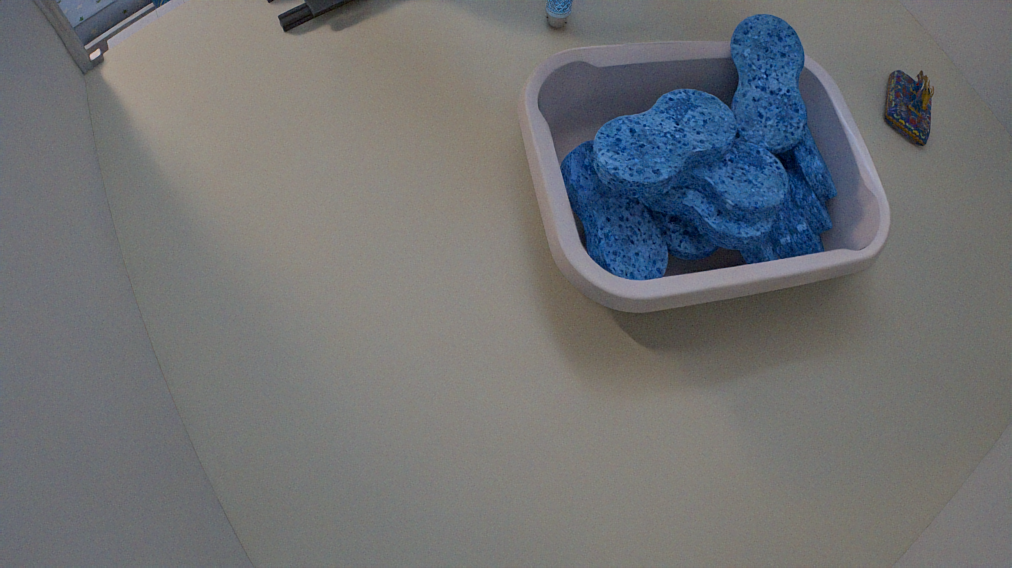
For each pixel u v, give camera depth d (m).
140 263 0.687
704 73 0.675
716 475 0.636
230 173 0.727
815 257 0.579
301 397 0.647
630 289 0.555
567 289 0.695
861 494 0.628
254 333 0.666
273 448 0.629
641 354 0.675
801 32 0.843
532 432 0.645
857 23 0.868
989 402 0.666
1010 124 0.815
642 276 0.622
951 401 0.666
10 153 0.419
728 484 0.633
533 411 0.652
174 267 0.687
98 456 0.386
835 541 0.611
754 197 0.573
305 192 0.721
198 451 0.623
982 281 0.725
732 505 0.625
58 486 0.303
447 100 0.767
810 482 0.634
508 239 0.711
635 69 0.656
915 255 0.730
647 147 0.579
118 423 0.457
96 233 0.616
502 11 0.818
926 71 0.850
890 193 0.758
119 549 0.339
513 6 0.822
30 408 0.313
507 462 0.635
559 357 0.671
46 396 0.345
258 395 0.645
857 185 0.629
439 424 0.644
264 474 0.620
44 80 0.571
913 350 0.687
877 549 0.606
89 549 0.299
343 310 0.678
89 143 0.709
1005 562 0.428
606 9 0.828
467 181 0.732
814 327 0.691
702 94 0.612
